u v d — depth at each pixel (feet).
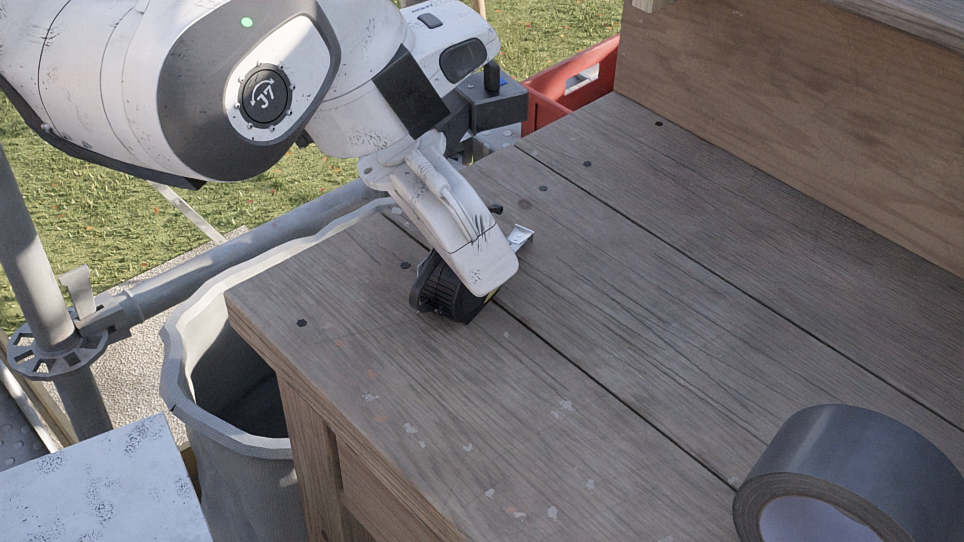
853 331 2.402
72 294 3.983
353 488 2.579
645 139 3.014
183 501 2.587
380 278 2.532
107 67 1.577
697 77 2.914
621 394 2.246
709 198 2.794
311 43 1.628
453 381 2.270
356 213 4.335
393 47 1.828
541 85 4.781
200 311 3.995
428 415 2.194
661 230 2.686
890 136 2.510
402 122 1.879
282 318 2.421
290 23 1.585
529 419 2.188
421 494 2.047
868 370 2.320
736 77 2.802
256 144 1.589
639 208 2.758
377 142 1.904
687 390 2.255
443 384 2.263
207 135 1.543
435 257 2.234
